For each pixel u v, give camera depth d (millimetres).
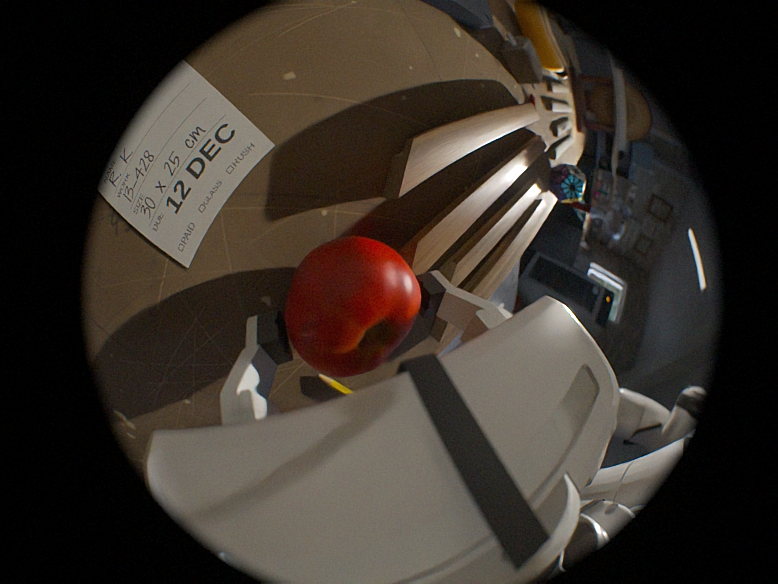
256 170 55
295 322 60
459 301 87
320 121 59
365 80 55
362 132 73
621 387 1177
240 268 71
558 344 60
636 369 982
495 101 101
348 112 63
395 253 75
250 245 70
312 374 133
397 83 63
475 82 82
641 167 821
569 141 241
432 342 229
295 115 51
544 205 237
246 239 67
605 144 1107
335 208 88
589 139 1351
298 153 63
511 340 59
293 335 62
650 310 1315
